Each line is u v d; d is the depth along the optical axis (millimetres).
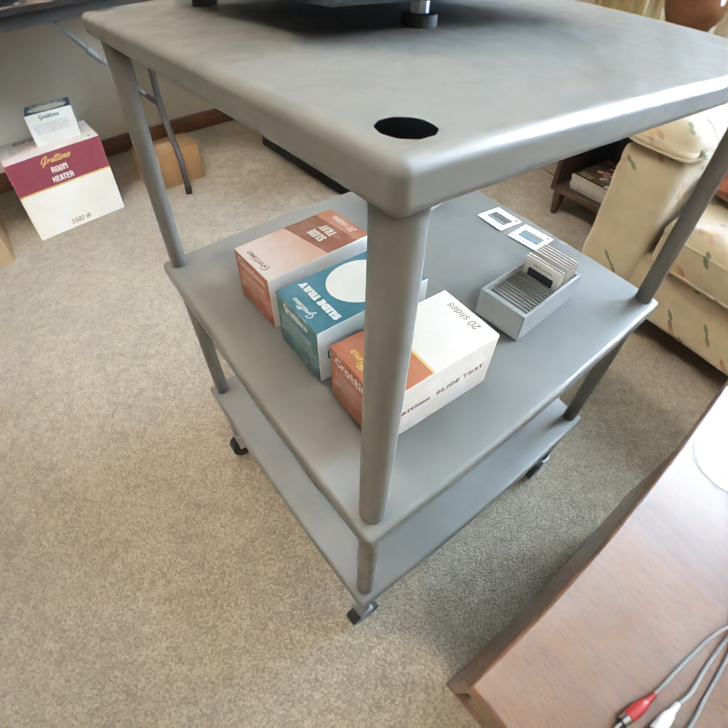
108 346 1135
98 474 887
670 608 339
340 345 382
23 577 735
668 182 862
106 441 943
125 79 382
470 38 230
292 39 216
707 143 796
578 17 334
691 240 875
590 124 153
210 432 970
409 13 242
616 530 390
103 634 682
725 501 405
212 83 177
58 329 1178
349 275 445
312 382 441
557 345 482
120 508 843
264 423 736
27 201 1365
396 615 732
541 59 203
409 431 406
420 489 368
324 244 481
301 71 170
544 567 785
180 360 1108
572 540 818
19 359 1098
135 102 401
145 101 1915
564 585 361
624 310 525
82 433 953
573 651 321
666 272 494
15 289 1295
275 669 666
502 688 305
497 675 311
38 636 670
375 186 121
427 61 186
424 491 367
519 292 496
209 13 292
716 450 446
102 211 1575
